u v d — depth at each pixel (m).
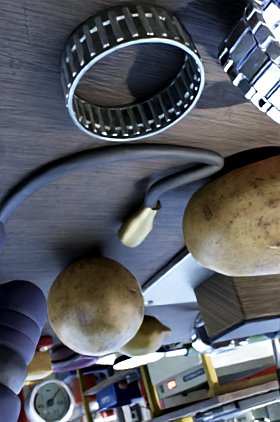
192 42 0.158
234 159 0.264
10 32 0.150
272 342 2.044
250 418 2.597
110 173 0.244
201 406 2.026
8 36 0.151
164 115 0.190
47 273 0.343
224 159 0.261
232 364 2.204
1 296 0.110
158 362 2.455
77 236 0.301
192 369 2.238
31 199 0.246
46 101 0.184
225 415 2.132
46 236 0.289
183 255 0.370
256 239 0.235
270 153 0.268
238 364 2.221
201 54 0.182
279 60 0.135
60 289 0.299
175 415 2.203
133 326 0.302
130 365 0.581
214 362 2.162
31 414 0.441
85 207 0.269
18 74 0.167
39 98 0.181
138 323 0.308
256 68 0.141
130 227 0.279
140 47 0.171
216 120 0.225
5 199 0.240
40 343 0.490
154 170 0.252
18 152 0.208
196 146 0.242
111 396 3.075
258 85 0.143
